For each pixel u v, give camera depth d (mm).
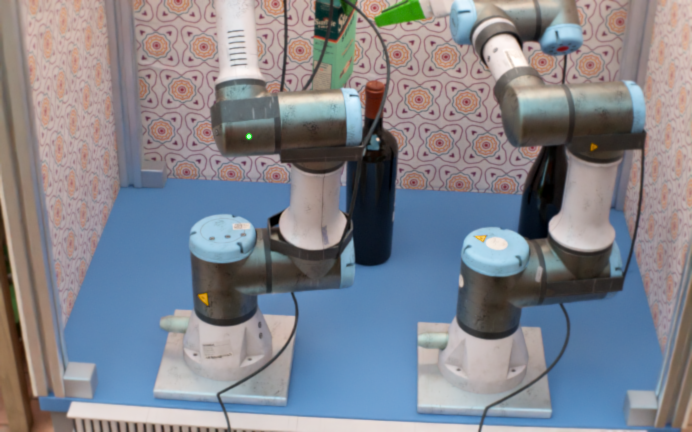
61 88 1620
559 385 1615
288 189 2043
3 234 3129
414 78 1937
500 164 2018
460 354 1577
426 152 2013
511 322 1541
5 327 2580
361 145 1402
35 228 1413
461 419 1554
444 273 1840
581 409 1573
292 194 1470
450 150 2008
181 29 1909
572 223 1493
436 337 1593
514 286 1505
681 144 1623
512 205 2016
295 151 1379
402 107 1968
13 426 2749
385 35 1897
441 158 2018
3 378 2665
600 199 1465
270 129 1355
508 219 1978
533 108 1374
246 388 1573
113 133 1962
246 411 1559
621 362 1660
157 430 1547
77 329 1695
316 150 1382
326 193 1447
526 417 1556
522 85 1408
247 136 1353
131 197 2009
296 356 1659
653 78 1812
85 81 1752
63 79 1627
